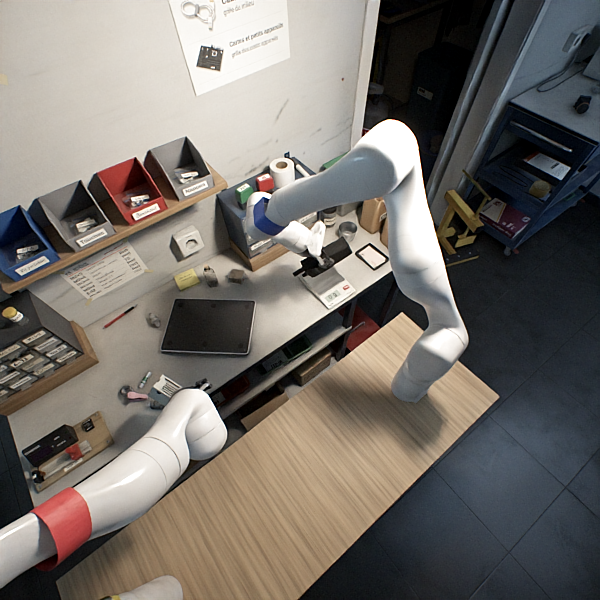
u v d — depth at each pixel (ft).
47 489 2.847
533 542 4.897
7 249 2.555
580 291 7.056
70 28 2.000
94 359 3.358
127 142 2.630
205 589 2.477
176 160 2.933
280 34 2.751
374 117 7.233
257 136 3.307
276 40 2.765
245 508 2.734
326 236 4.207
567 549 4.841
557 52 5.730
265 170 3.648
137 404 3.196
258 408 5.533
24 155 2.294
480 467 5.425
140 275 3.641
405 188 1.792
